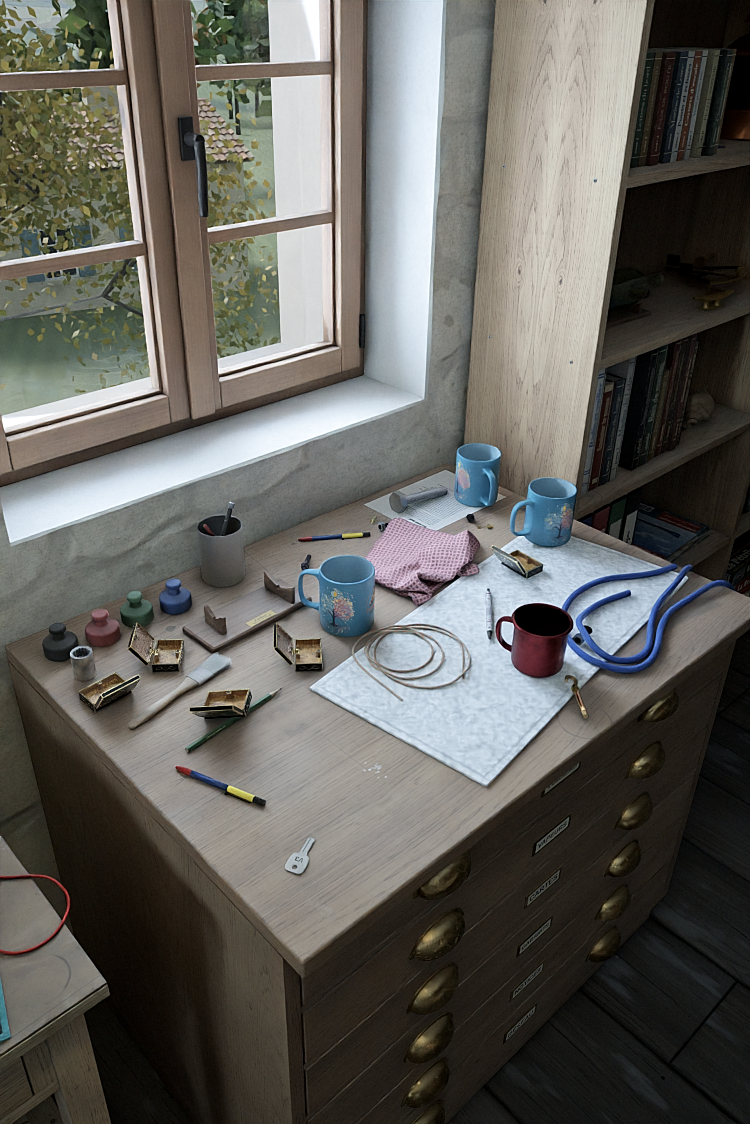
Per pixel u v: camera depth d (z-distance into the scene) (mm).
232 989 1154
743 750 2446
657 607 1491
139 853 1254
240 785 1166
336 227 1794
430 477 1924
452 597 1530
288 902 1015
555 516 1637
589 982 1862
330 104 1682
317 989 1065
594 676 1360
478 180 1740
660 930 1968
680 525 2480
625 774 1481
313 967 969
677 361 1991
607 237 1570
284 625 1465
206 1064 1372
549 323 1722
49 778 1489
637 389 1944
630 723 1407
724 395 2356
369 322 1948
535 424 1833
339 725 1264
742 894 2049
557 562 1629
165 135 1462
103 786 1272
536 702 1302
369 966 1132
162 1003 1444
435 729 1252
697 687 1552
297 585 1566
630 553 1666
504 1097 1665
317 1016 1092
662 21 1891
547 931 1524
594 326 1651
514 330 1791
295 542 1690
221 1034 1259
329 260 1832
